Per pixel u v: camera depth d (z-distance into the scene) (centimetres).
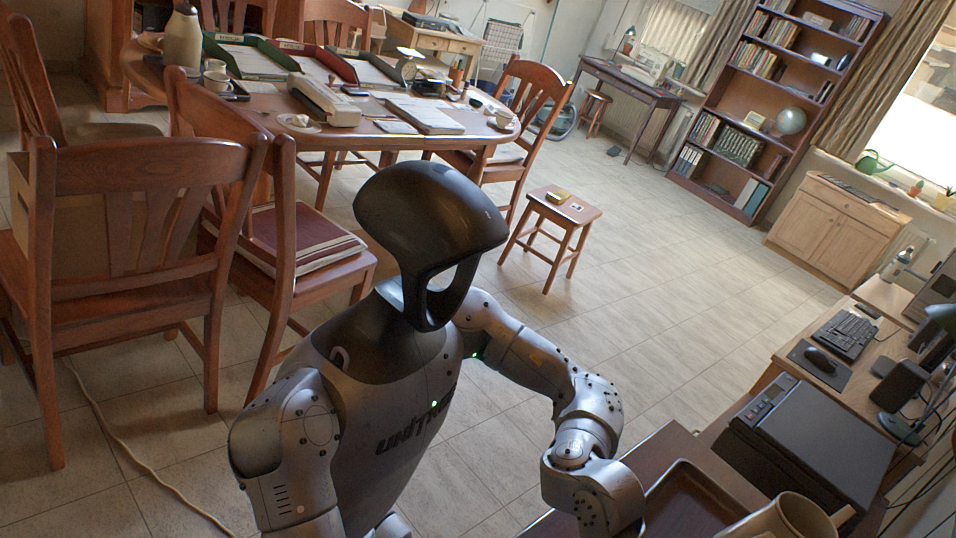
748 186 542.0
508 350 69.1
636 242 419.0
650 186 549.4
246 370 200.0
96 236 135.4
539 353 68.8
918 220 479.8
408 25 429.1
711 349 323.5
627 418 247.8
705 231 492.8
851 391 175.0
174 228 133.6
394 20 438.4
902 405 168.4
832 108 499.4
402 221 48.8
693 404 272.9
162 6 329.3
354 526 65.3
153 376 184.9
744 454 138.5
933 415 180.2
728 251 470.1
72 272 136.2
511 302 294.4
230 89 199.9
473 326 69.0
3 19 146.6
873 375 189.8
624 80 562.2
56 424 143.8
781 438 134.5
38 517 139.1
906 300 275.0
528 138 546.3
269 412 48.8
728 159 549.6
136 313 145.7
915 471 194.6
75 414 164.9
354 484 57.9
